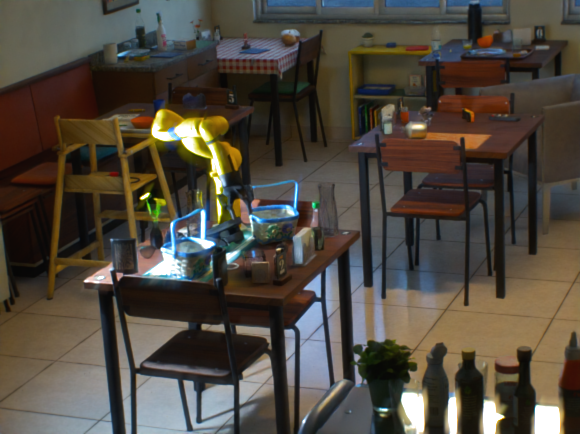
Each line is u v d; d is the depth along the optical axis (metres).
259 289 4.954
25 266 7.576
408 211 6.813
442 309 6.764
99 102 8.769
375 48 9.756
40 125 8.105
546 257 7.415
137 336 6.652
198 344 5.283
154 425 5.687
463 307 6.774
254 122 10.454
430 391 2.673
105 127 6.908
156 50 9.124
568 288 6.943
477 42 9.453
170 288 4.906
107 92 8.726
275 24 10.159
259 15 10.229
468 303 6.789
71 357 6.444
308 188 8.986
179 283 4.879
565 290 6.918
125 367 6.292
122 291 4.998
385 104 10.005
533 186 7.352
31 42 8.090
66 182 7.118
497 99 7.458
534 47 9.168
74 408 5.893
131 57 8.875
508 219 8.100
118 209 8.355
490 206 8.371
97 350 6.509
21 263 7.555
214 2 10.288
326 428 2.716
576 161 7.737
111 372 5.269
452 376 5.988
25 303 7.190
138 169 8.227
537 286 6.996
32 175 7.718
